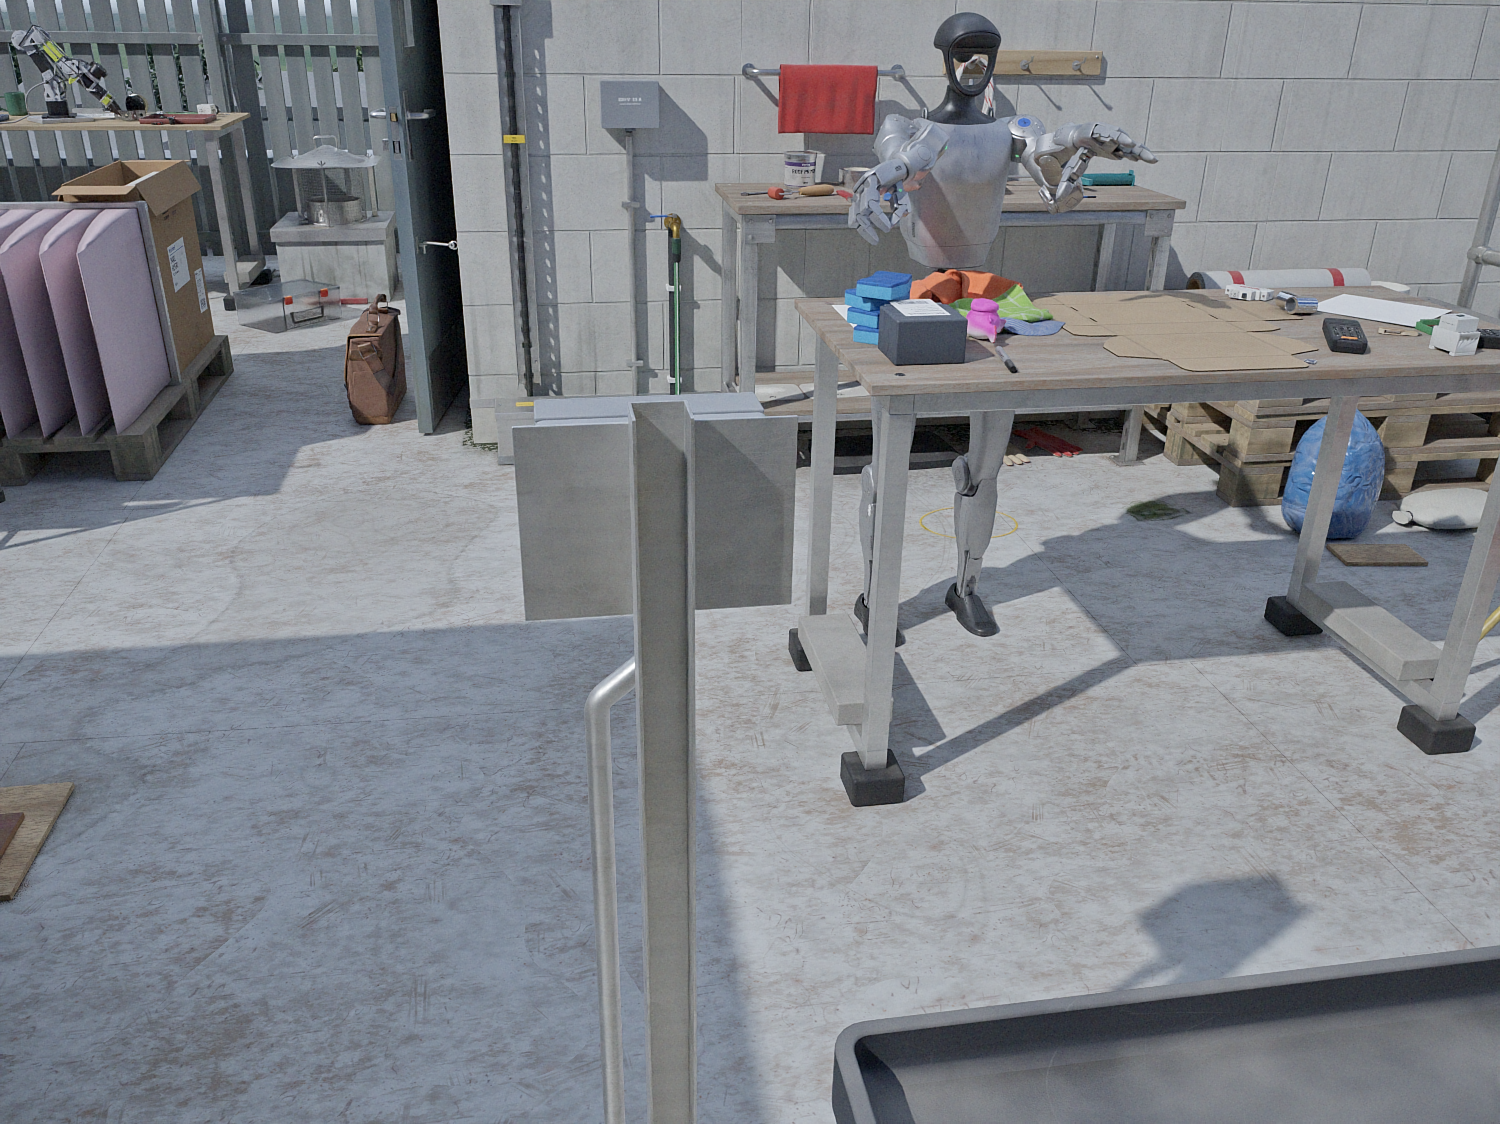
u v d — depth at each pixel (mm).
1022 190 3716
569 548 880
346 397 4438
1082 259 4093
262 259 5951
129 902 1977
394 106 3626
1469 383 2109
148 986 1812
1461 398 3568
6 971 1835
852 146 3812
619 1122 1144
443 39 3495
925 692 2614
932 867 2088
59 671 2638
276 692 2573
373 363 4054
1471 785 2332
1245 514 3553
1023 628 2887
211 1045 1713
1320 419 3357
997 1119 376
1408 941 1940
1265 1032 409
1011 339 2163
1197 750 2427
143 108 5506
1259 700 2605
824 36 3663
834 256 3948
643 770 921
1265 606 3012
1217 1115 379
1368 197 4171
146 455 3631
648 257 3850
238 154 5852
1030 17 3739
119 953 1873
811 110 3660
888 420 1957
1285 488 3414
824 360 2421
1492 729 2514
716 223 3841
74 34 5688
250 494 3575
